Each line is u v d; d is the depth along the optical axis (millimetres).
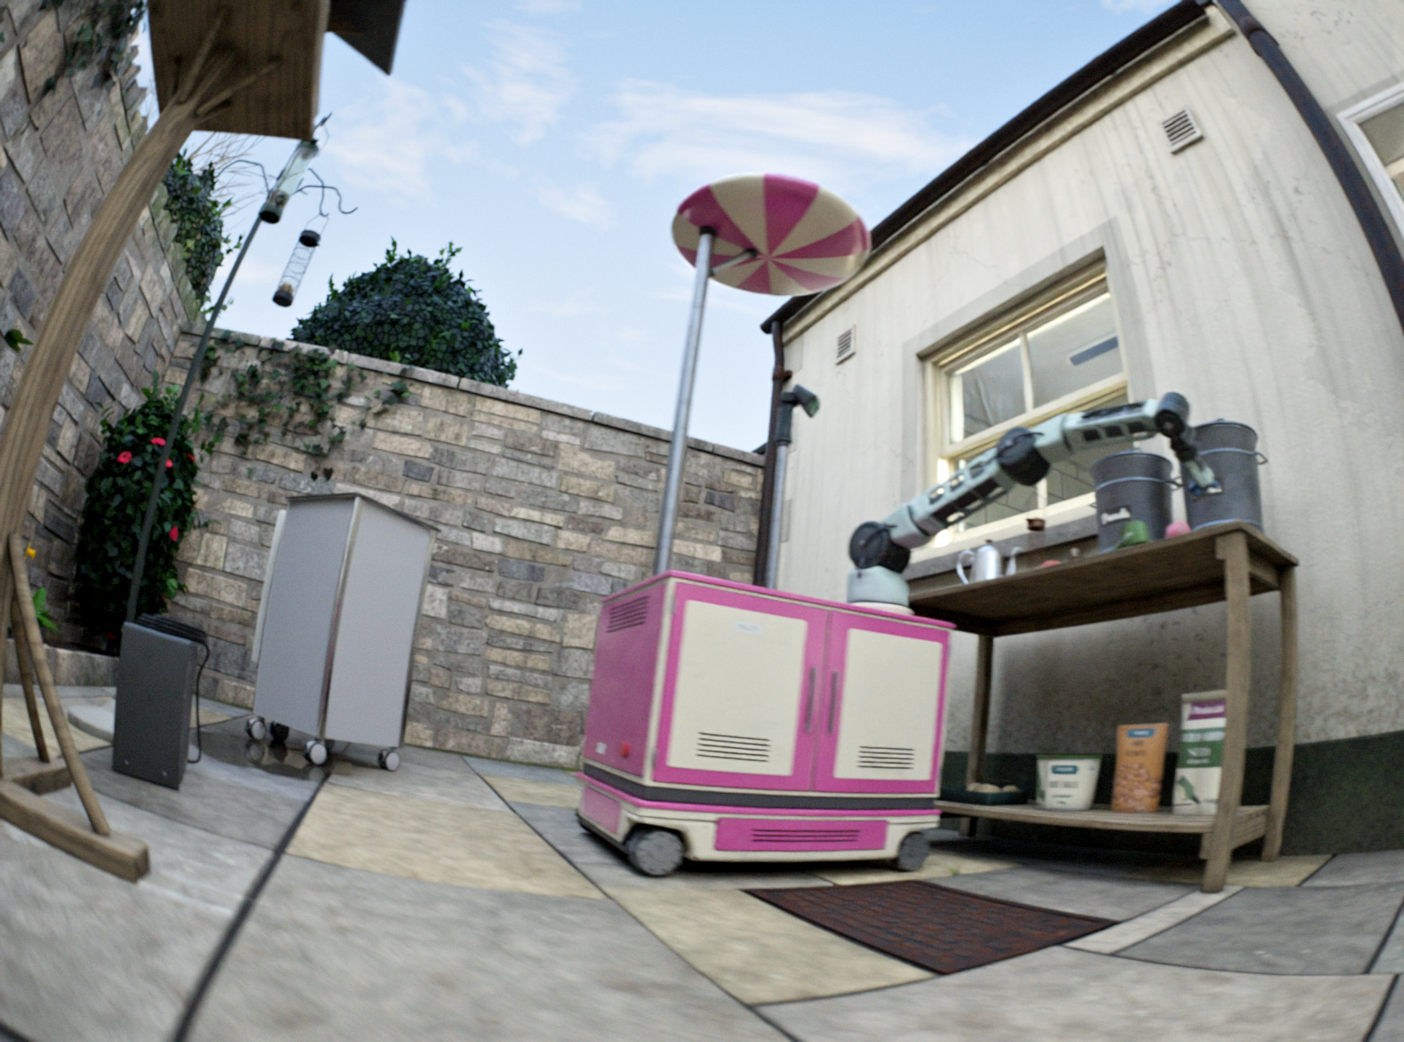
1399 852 798
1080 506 2187
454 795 2008
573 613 3845
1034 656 2294
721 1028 598
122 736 955
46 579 1987
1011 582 1835
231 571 3098
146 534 1392
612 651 1725
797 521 4041
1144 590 1761
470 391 3976
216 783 1209
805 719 1512
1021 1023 574
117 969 319
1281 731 1260
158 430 2430
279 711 2048
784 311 4426
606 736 1639
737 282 2216
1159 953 728
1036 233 2590
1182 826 1148
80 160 1351
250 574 3145
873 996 709
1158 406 1277
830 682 1552
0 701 496
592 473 4034
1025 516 2665
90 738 1082
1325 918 622
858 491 3540
